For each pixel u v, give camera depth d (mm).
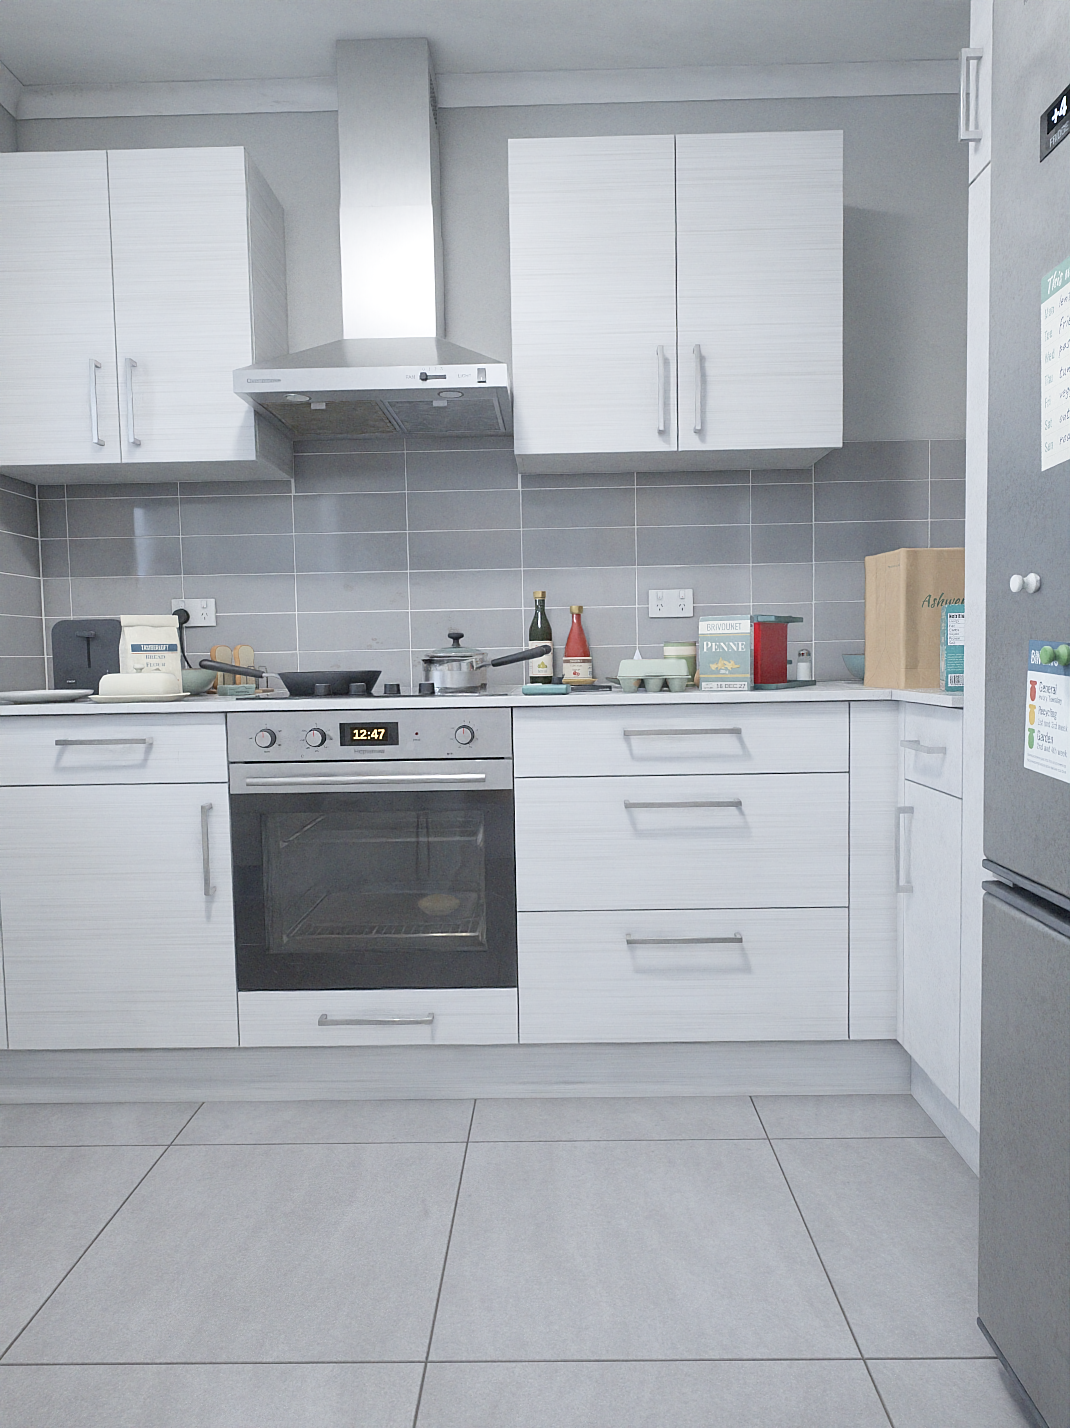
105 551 2589
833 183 2198
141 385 2251
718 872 2023
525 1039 2053
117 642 2267
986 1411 1224
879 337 2530
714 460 2427
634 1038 2049
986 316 1557
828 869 2019
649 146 2199
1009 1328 1186
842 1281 1481
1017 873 1159
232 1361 1336
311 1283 1499
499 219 2525
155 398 2253
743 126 2500
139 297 2238
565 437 2244
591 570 2573
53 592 2599
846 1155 1849
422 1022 2017
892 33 2325
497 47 2350
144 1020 2063
